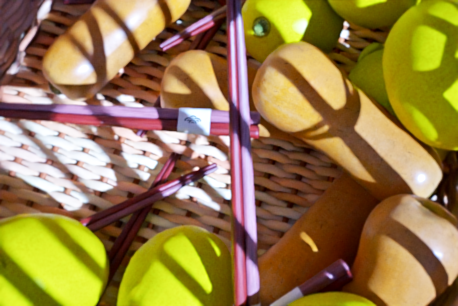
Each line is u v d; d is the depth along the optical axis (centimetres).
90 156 49.6
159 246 39.5
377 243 36.3
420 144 39.7
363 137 39.4
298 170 48.9
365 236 37.4
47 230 39.5
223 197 48.1
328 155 41.4
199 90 45.4
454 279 39.1
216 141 49.9
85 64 47.8
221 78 45.8
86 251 40.6
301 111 40.2
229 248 46.7
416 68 36.8
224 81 45.7
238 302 35.9
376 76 43.8
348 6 42.8
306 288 37.7
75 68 47.6
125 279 39.6
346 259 41.6
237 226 34.5
